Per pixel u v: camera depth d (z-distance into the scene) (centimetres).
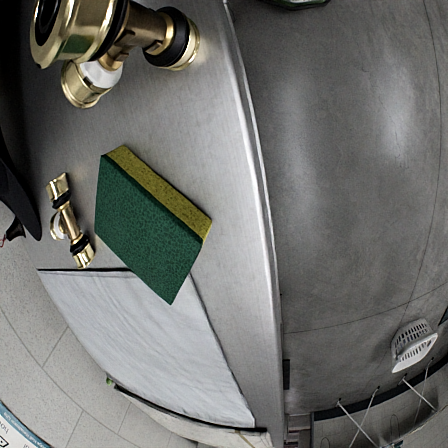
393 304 103.4
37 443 15.7
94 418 40.0
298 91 75.0
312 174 88.9
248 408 25.2
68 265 22.1
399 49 44.7
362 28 50.2
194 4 7.2
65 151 13.4
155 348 22.1
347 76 64.0
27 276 31.8
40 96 11.6
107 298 20.5
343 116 72.5
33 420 18.8
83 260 15.5
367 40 51.8
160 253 11.1
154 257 11.4
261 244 12.0
